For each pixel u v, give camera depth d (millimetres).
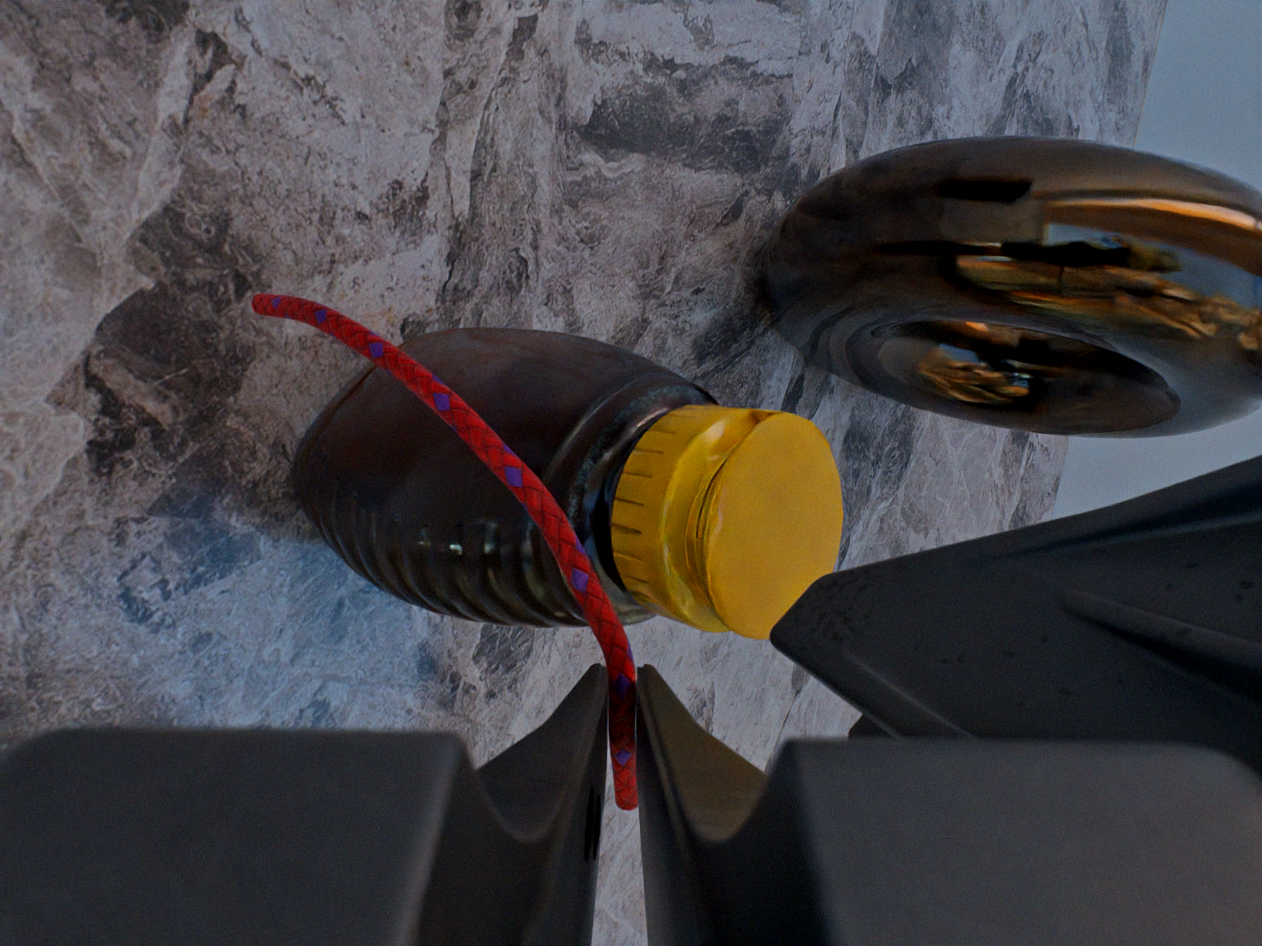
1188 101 582
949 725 93
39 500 199
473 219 263
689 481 144
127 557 212
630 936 361
